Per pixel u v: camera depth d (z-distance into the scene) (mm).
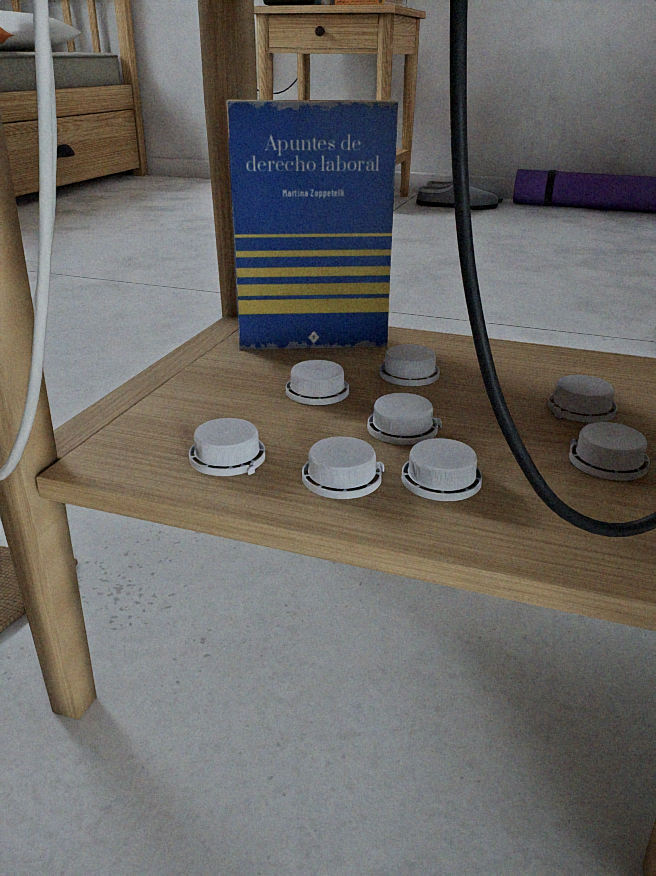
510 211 2414
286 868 466
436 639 649
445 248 1948
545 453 497
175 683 601
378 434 510
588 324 1410
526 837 486
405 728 563
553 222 2262
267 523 420
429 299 1544
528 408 560
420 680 606
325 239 625
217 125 664
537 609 685
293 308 651
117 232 2084
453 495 441
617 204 2407
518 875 463
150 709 577
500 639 650
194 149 2949
